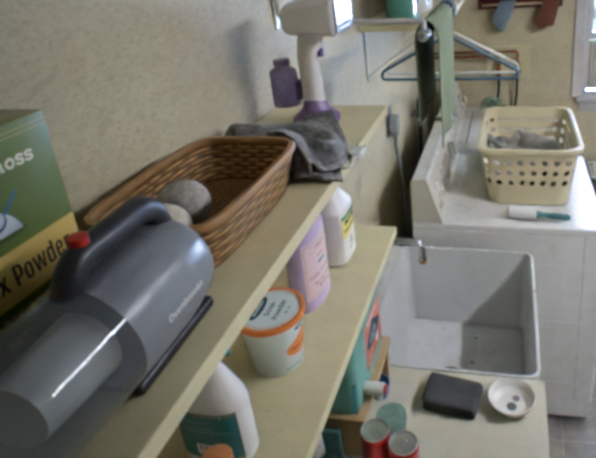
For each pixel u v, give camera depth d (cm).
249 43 106.3
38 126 48.3
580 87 322.0
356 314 97.3
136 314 40.9
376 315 124.6
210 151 80.8
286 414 77.6
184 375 45.4
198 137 89.3
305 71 101.6
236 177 81.2
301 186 79.1
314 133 91.6
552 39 316.4
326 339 91.7
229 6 98.7
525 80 327.8
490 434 117.9
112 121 69.9
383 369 134.1
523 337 194.1
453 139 260.5
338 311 98.4
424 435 118.7
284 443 72.9
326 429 107.3
